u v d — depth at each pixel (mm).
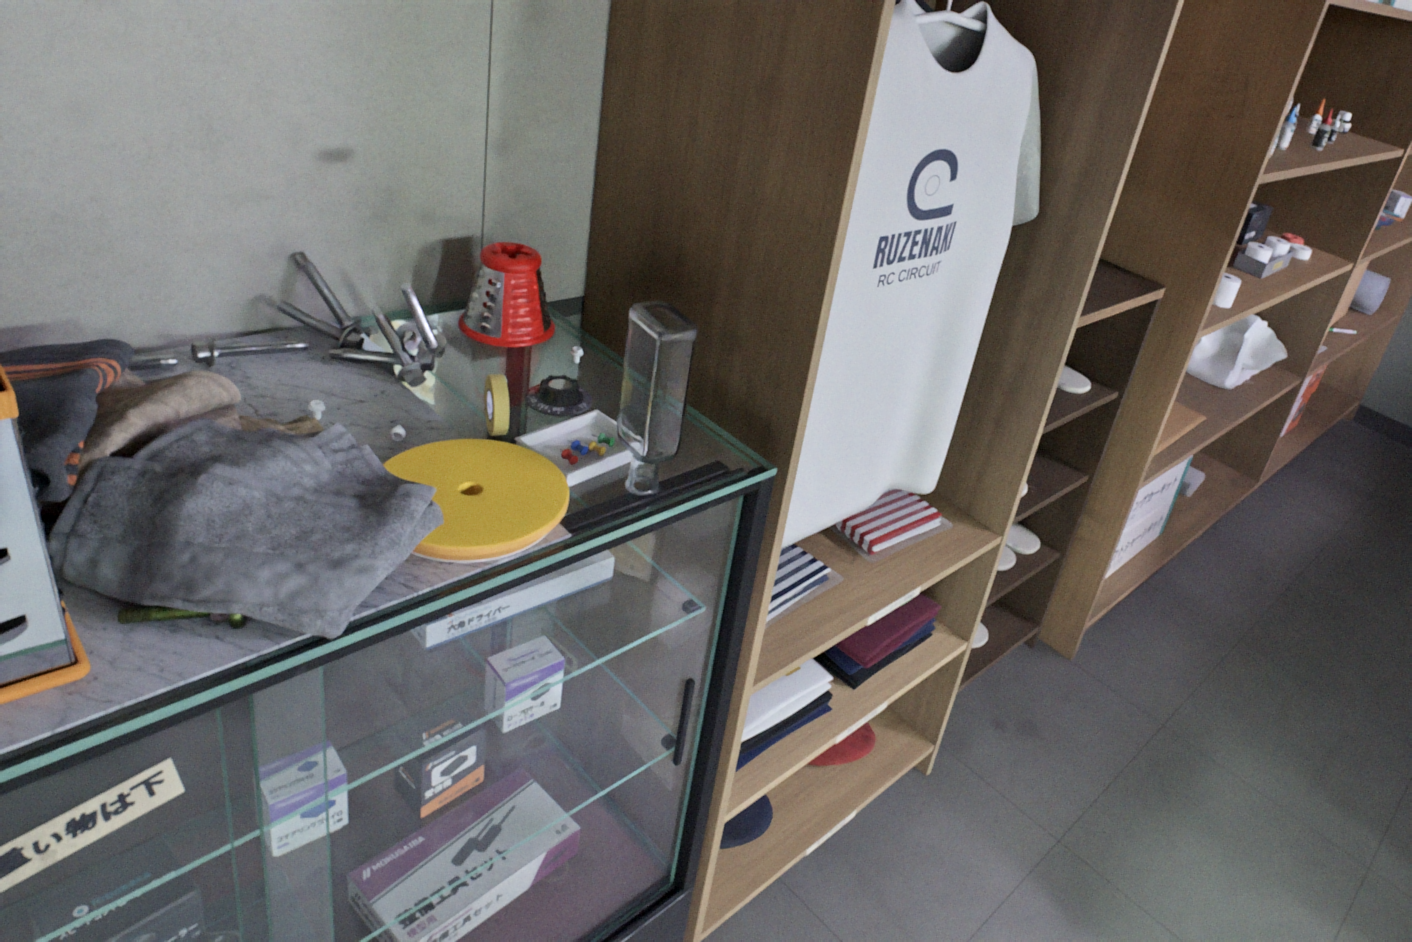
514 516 771
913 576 1504
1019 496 1626
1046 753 2014
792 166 981
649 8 1067
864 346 1294
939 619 1786
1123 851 1839
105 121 808
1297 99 2773
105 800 585
